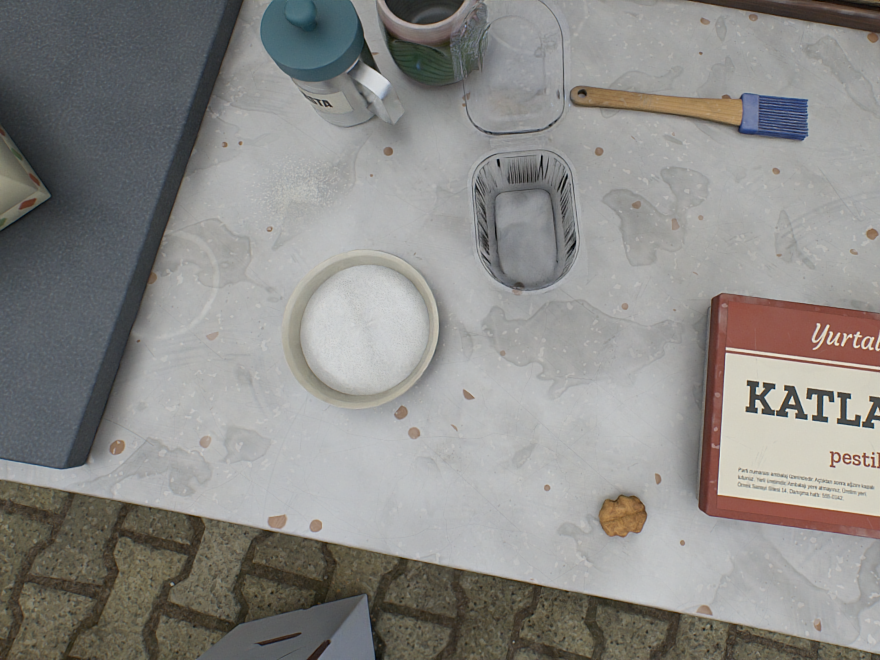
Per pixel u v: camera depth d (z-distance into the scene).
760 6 0.553
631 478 0.465
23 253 0.478
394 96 0.473
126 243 0.481
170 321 0.490
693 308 0.497
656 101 0.531
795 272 0.505
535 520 0.458
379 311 0.472
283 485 0.462
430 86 0.542
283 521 0.456
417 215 0.514
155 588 1.208
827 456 0.428
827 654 1.192
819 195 0.521
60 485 0.460
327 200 0.516
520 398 0.479
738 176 0.525
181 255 0.503
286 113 0.535
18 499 1.245
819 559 0.453
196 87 0.515
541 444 0.471
